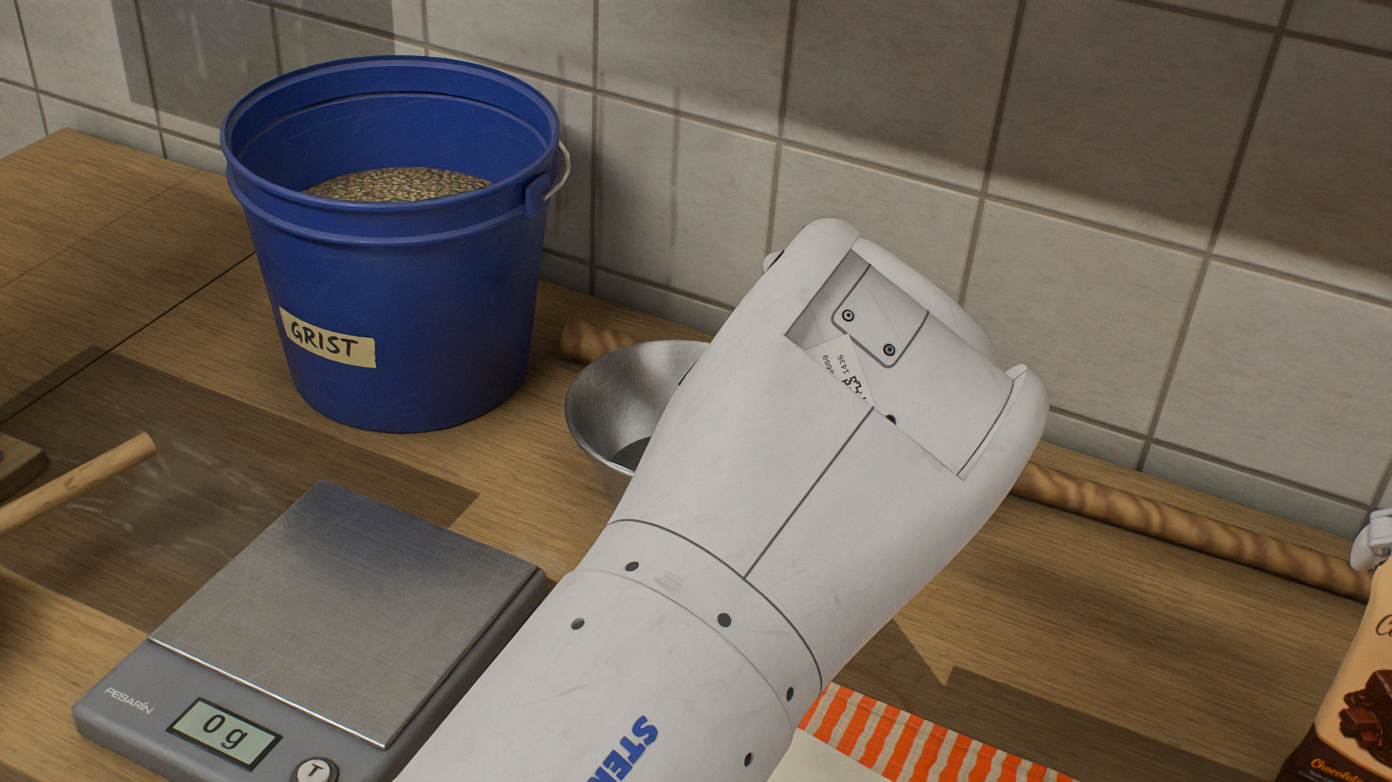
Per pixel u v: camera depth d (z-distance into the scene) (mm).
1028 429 419
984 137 923
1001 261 965
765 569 379
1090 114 883
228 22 1167
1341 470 935
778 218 1027
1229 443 961
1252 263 887
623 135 1050
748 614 372
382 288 887
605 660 356
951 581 891
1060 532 934
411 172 1044
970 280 984
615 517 403
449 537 850
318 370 953
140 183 1234
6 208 1187
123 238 1160
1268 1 802
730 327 414
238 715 737
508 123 1014
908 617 863
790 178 1005
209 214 1199
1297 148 838
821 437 398
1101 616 873
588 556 397
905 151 953
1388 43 786
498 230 896
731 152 1016
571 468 958
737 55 972
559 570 878
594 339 1036
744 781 365
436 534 852
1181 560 919
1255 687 833
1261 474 962
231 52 1183
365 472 942
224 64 1194
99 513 896
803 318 418
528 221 922
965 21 887
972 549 916
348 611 797
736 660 364
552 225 1127
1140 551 924
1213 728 806
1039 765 774
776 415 396
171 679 755
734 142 1010
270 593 804
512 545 894
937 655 839
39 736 755
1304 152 837
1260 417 940
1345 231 851
